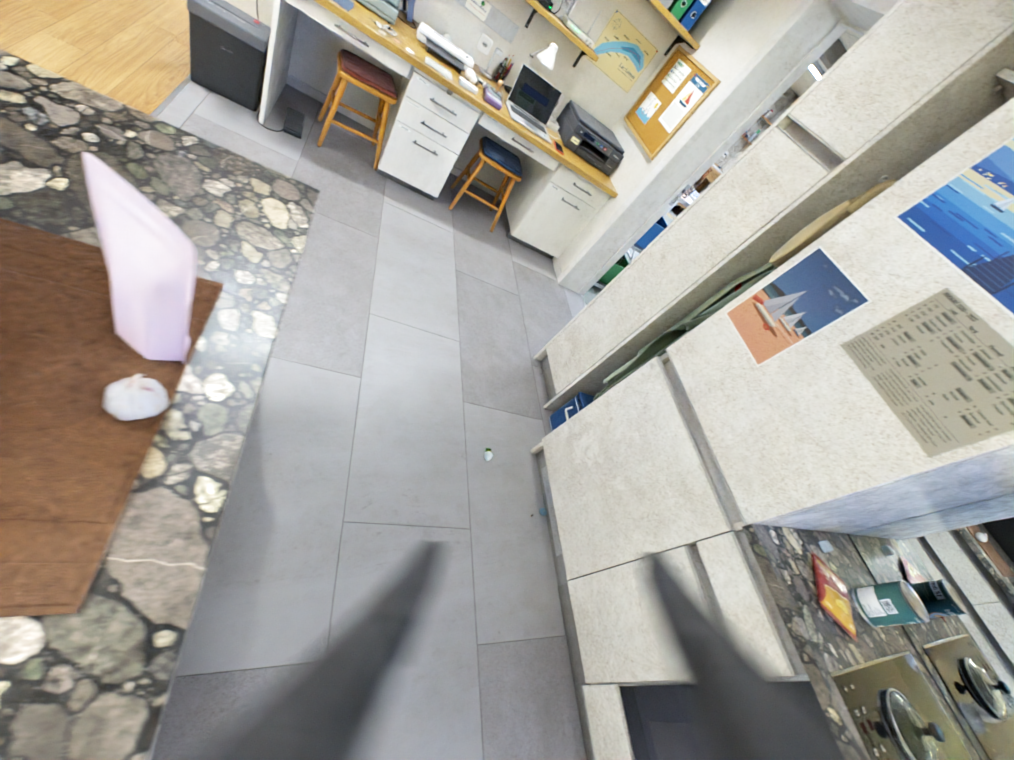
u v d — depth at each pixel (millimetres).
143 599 371
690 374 1311
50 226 506
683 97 2478
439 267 2437
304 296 1770
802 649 888
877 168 1235
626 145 2879
